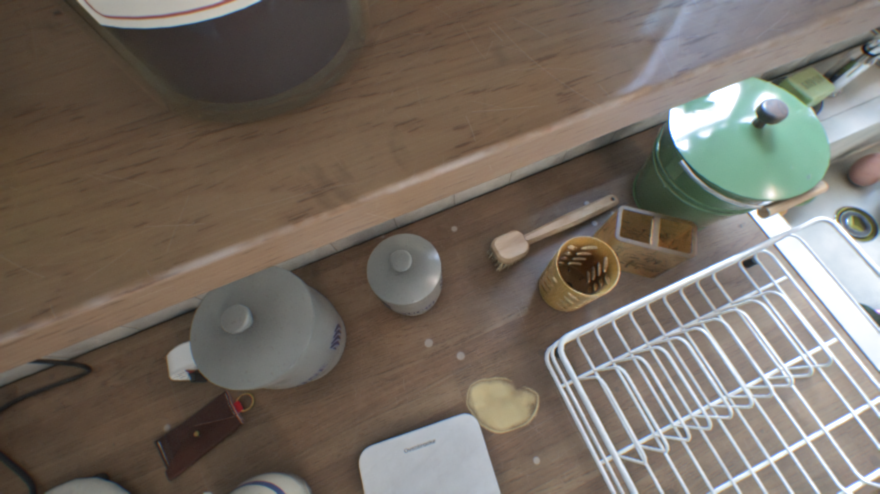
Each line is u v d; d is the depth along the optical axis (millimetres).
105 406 529
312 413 519
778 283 573
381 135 141
